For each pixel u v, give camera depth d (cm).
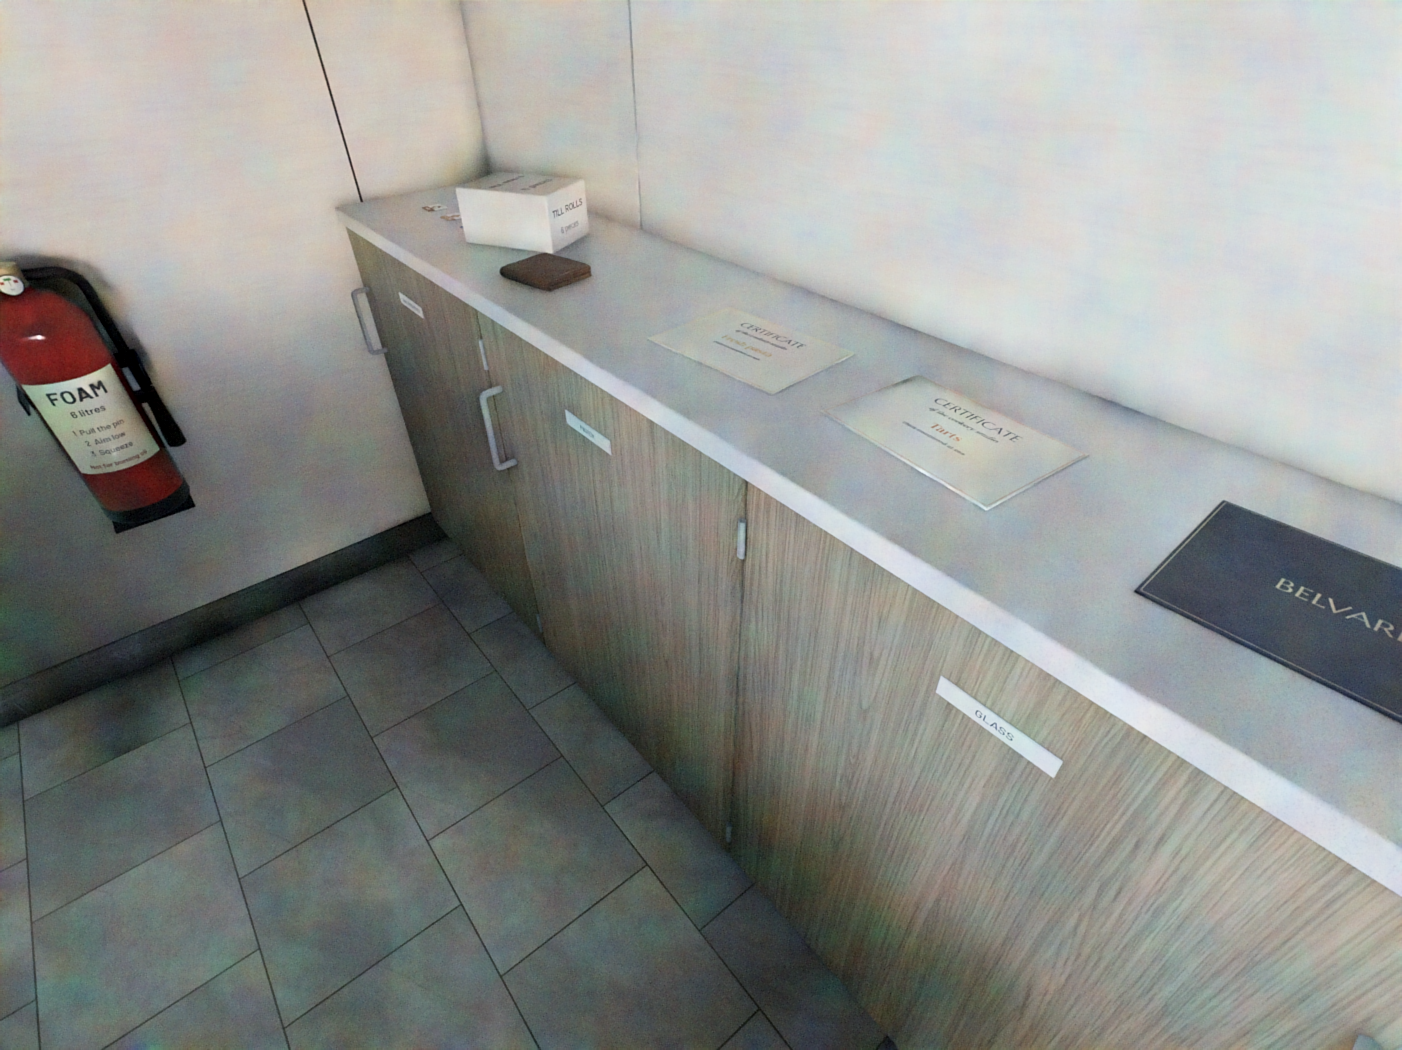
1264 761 41.6
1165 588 52.5
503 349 107.7
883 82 80.9
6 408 131.9
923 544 57.6
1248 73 57.0
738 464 70.1
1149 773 48.6
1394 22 50.1
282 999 115.1
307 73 135.1
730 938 120.5
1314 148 55.8
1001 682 55.8
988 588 53.4
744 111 98.3
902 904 81.9
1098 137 66.6
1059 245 73.2
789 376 80.7
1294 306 60.5
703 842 133.9
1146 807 49.9
